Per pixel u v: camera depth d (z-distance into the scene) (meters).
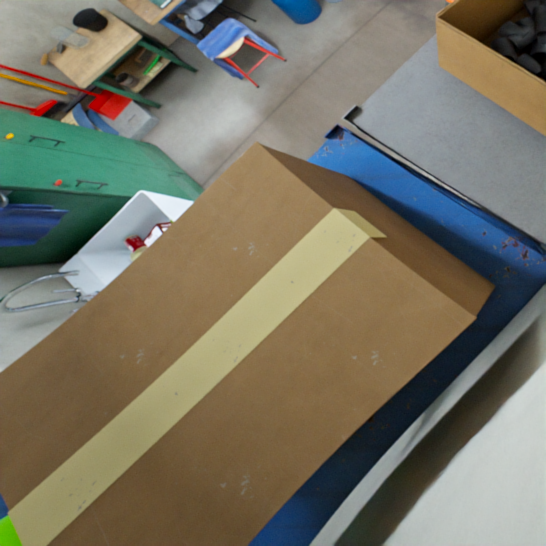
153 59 2.862
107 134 2.357
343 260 0.363
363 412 0.318
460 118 0.653
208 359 0.342
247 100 2.893
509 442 0.254
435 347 0.331
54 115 2.770
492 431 0.303
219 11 3.063
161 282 0.371
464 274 0.497
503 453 0.247
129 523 0.308
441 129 0.650
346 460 0.505
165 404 0.333
